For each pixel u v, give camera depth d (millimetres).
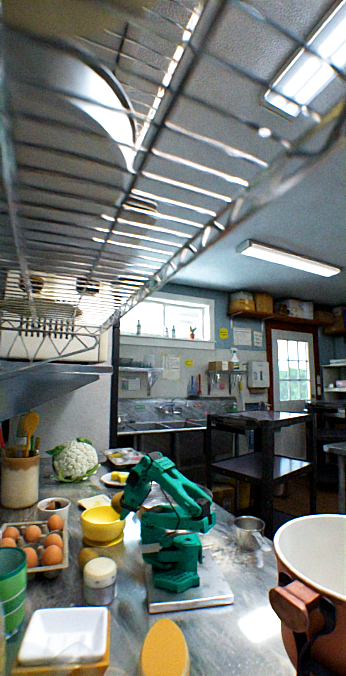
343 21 718
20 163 197
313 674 216
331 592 212
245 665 343
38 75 145
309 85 930
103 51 395
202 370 3315
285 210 1826
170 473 562
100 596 456
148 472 551
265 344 3759
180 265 323
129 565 578
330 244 2259
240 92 1027
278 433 3654
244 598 477
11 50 141
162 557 515
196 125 1195
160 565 522
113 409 1683
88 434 1604
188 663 313
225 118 1152
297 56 850
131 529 739
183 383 3195
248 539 638
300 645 217
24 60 143
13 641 368
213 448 2647
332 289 3390
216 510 864
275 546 289
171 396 3116
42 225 327
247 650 367
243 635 394
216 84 998
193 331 3355
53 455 1132
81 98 145
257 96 1039
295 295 3683
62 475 1050
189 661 318
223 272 2965
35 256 357
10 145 166
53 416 1542
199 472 3122
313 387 4032
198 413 3167
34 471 871
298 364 3979
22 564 408
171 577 497
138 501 558
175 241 2313
